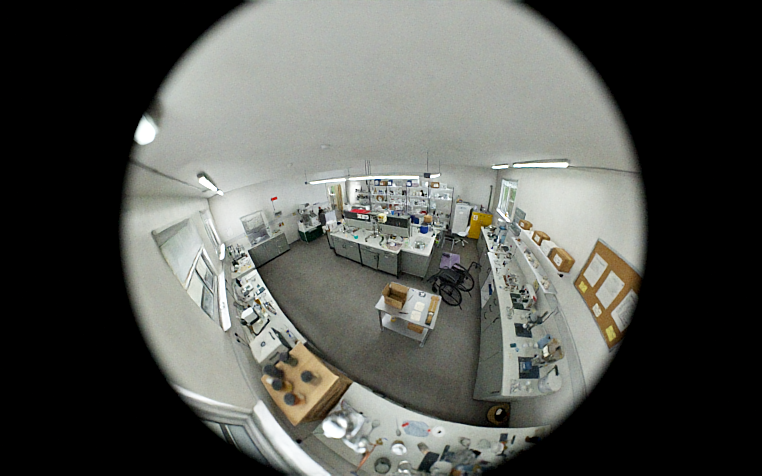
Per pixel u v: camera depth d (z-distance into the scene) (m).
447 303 2.474
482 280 2.579
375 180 6.520
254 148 0.627
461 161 3.215
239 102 0.178
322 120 0.566
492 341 1.167
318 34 0.085
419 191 5.651
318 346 1.733
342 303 2.713
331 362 1.494
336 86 0.299
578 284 0.471
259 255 3.628
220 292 1.022
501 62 0.110
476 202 4.861
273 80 0.172
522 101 0.219
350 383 0.860
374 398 0.664
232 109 0.185
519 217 2.271
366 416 0.491
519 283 1.635
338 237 3.989
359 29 0.093
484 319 1.746
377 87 0.337
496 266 2.178
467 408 0.635
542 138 0.412
